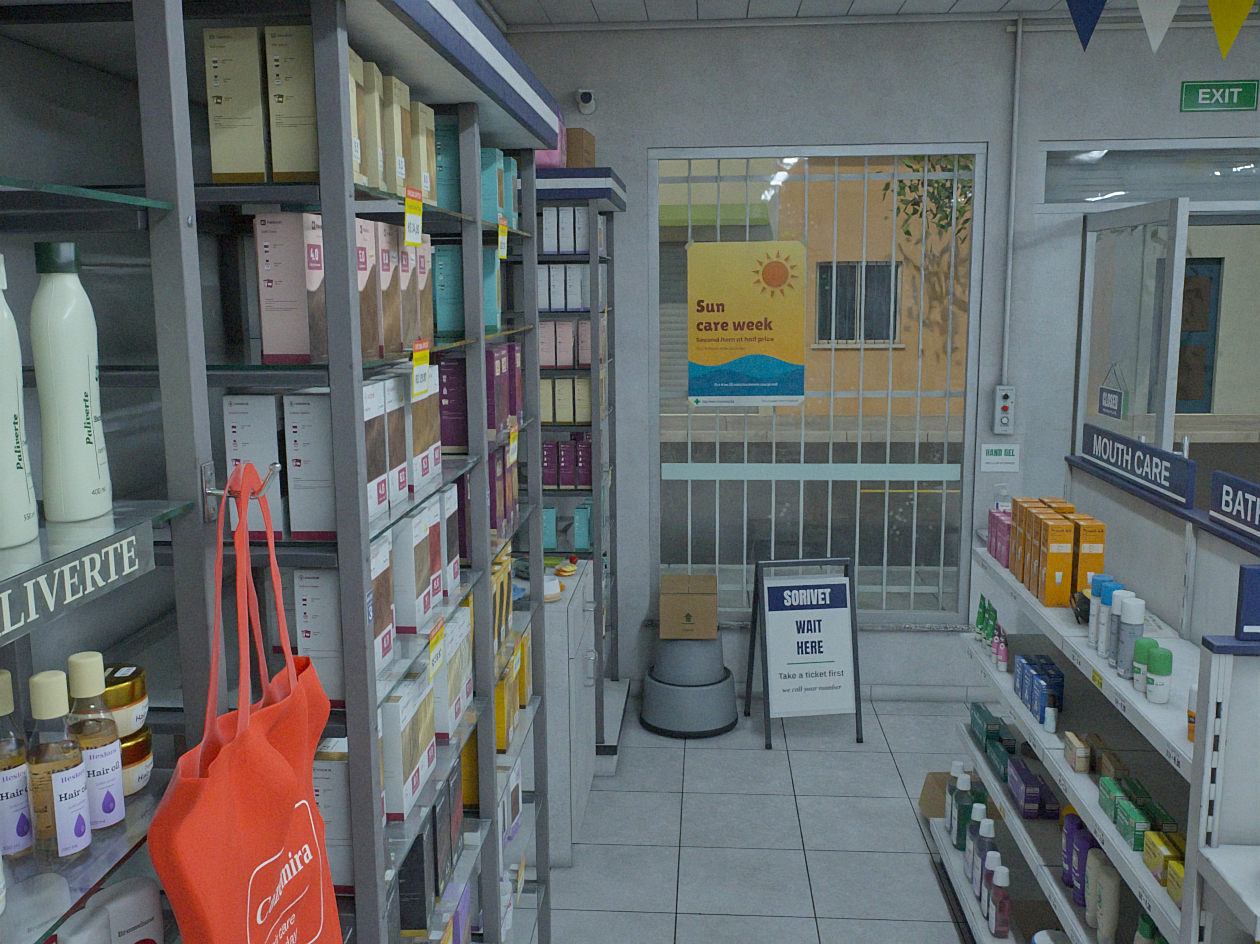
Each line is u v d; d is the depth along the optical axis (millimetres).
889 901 3419
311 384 1262
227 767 951
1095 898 2408
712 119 4742
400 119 1572
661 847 3761
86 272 1556
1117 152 4849
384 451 1490
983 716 3378
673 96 4739
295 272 1279
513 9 4461
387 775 1575
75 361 891
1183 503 2606
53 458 892
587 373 4074
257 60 1245
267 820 992
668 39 4705
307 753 1183
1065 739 2583
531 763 3588
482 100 1882
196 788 870
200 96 1818
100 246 1592
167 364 971
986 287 4766
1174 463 2656
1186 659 2433
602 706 4267
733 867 3628
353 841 1345
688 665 4661
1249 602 1631
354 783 1333
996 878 2948
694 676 4665
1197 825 1685
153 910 1008
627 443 4983
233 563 1301
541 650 2710
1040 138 4658
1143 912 2485
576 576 3859
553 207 4031
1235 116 4589
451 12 1491
